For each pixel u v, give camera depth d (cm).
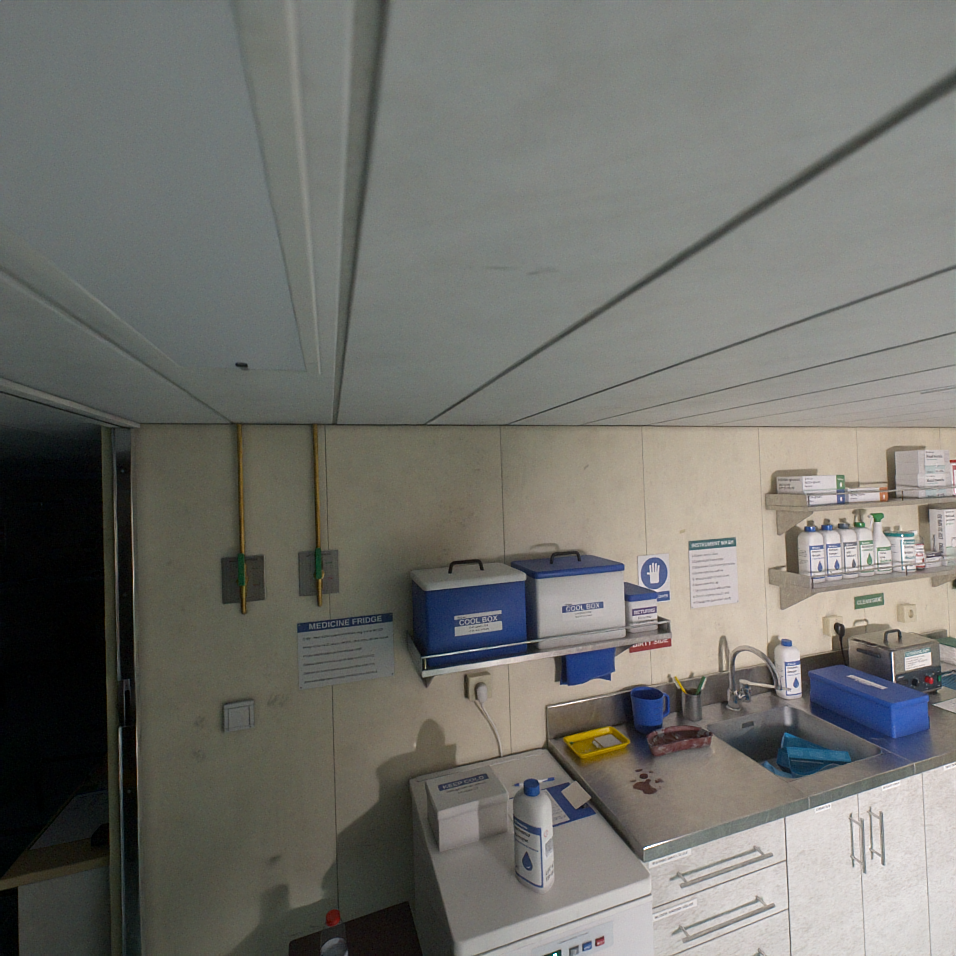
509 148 29.4
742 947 133.9
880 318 65.2
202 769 142.7
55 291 47.7
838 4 21.0
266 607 149.2
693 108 26.7
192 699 142.4
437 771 164.1
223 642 145.3
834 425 219.3
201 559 144.1
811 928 141.7
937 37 22.8
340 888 153.6
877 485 233.7
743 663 205.7
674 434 197.9
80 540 588.9
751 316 62.5
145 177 30.5
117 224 35.7
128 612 135.0
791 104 26.7
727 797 140.7
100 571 565.8
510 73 24.0
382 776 158.5
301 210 34.4
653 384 106.9
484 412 141.0
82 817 160.2
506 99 25.6
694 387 112.0
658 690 182.9
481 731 169.3
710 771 153.3
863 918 148.5
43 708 413.1
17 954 191.6
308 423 152.9
